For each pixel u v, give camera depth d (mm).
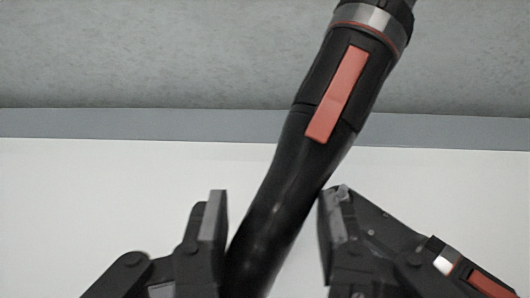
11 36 383
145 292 128
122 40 380
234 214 320
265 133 374
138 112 402
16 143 384
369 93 169
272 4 341
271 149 362
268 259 156
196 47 382
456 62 368
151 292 129
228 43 375
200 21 359
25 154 373
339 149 166
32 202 336
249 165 351
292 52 378
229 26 361
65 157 367
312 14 345
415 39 354
